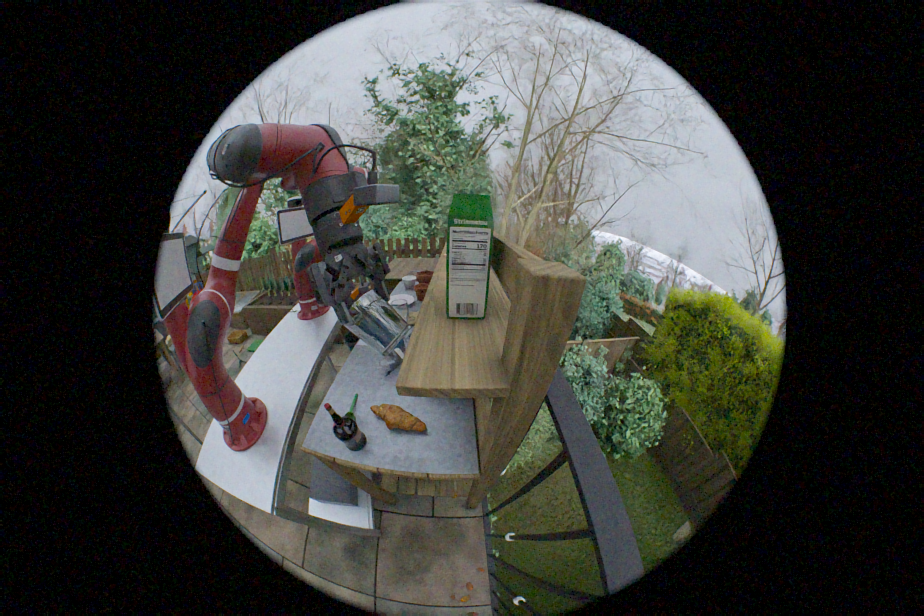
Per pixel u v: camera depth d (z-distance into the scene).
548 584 0.086
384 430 0.421
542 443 2.674
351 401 0.481
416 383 0.194
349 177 0.208
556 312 0.156
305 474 0.711
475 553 0.505
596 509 0.101
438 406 0.510
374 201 0.180
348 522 0.483
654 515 1.130
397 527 0.602
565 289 0.146
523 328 0.163
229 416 0.196
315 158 0.156
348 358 0.640
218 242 0.216
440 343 0.258
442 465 0.358
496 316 0.330
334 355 1.803
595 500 0.110
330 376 1.541
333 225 0.215
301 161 0.154
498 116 3.235
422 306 0.349
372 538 0.501
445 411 0.496
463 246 0.259
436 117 4.200
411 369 0.211
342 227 0.223
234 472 0.129
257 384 0.402
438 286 0.438
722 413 1.193
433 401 0.524
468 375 0.210
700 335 2.142
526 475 2.678
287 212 0.567
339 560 0.296
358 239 0.260
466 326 0.298
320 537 0.381
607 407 3.168
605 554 0.053
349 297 0.683
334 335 0.777
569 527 1.566
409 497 0.787
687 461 1.491
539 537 0.177
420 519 0.672
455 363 0.226
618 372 4.352
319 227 0.210
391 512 0.681
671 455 1.964
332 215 0.210
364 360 0.643
